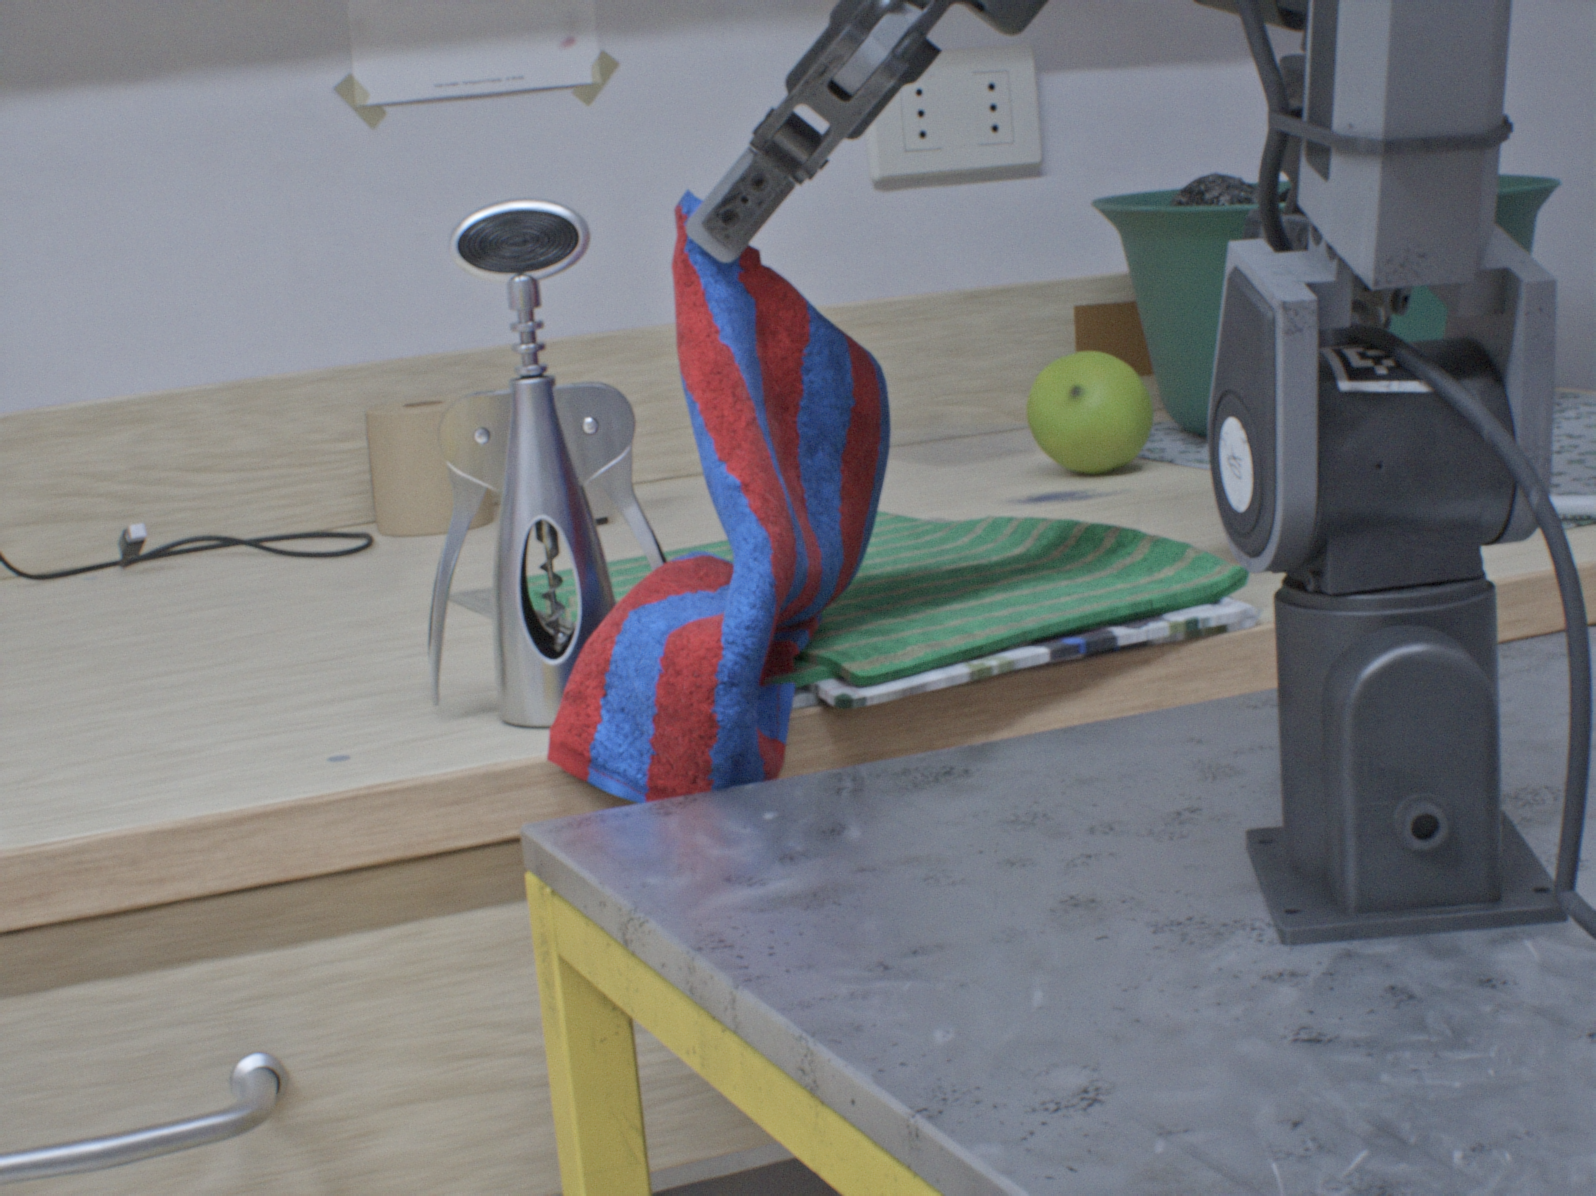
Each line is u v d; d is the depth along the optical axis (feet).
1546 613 3.728
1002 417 5.584
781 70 5.344
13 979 2.954
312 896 3.089
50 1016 2.977
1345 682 2.381
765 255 5.385
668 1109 3.312
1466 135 2.281
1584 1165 1.844
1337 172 2.310
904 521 4.221
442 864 3.150
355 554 4.722
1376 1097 2.018
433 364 5.074
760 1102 2.415
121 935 3.000
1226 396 2.498
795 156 3.102
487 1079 3.209
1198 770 3.013
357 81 4.991
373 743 3.275
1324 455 2.396
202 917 3.038
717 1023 2.503
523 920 3.201
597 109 5.199
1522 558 3.819
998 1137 2.017
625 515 3.296
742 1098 2.460
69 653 4.025
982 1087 2.123
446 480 4.848
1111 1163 1.947
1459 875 2.390
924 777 3.088
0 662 3.999
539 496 3.250
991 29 5.521
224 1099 3.076
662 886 2.746
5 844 2.923
